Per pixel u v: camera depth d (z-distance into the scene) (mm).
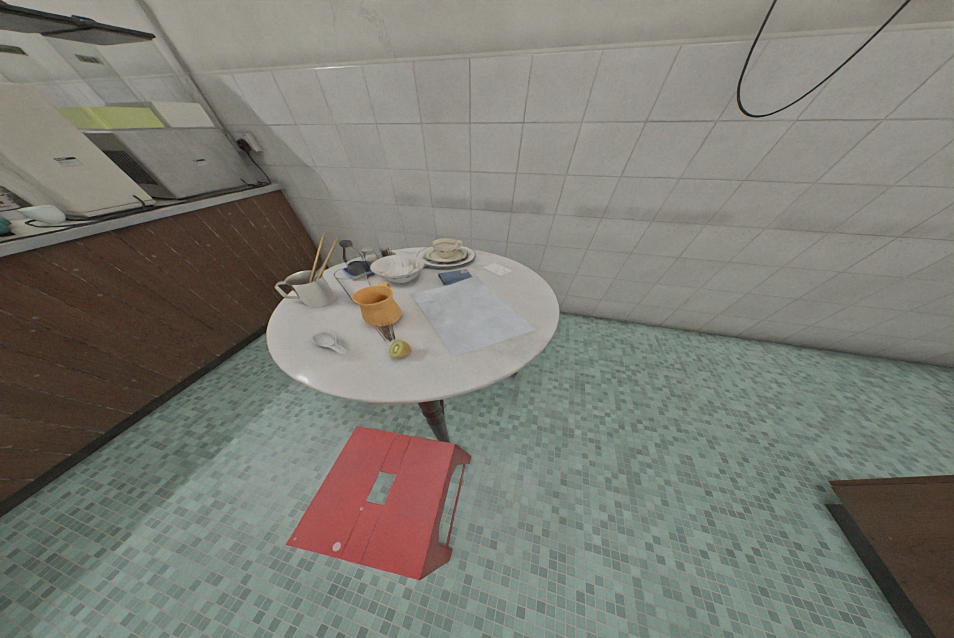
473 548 755
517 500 849
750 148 816
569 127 886
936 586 594
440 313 637
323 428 1054
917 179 779
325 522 501
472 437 1019
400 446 616
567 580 701
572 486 880
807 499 844
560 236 1230
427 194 1225
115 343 947
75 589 695
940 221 844
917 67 625
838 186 836
